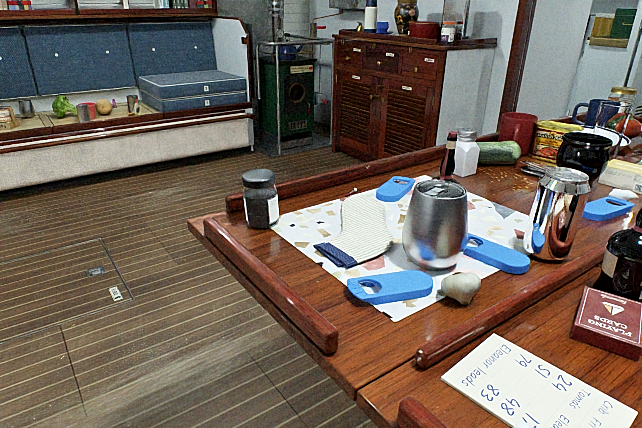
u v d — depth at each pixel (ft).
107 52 10.496
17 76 9.627
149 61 11.076
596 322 1.644
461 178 3.151
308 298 1.867
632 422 1.322
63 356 4.915
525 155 3.644
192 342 5.151
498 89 9.023
